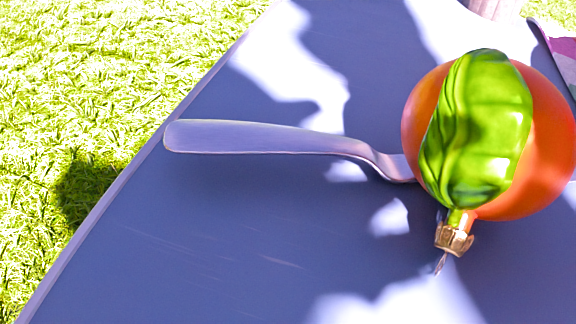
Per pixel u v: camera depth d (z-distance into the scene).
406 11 0.306
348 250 0.135
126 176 0.145
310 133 0.150
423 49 0.257
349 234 0.140
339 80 0.213
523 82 0.102
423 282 0.128
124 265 0.119
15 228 0.803
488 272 0.134
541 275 0.134
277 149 0.141
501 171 0.103
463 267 0.134
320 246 0.135
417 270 0.132
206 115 0.178
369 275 0.129
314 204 0.148
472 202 0.112
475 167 0.105
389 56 0.242
